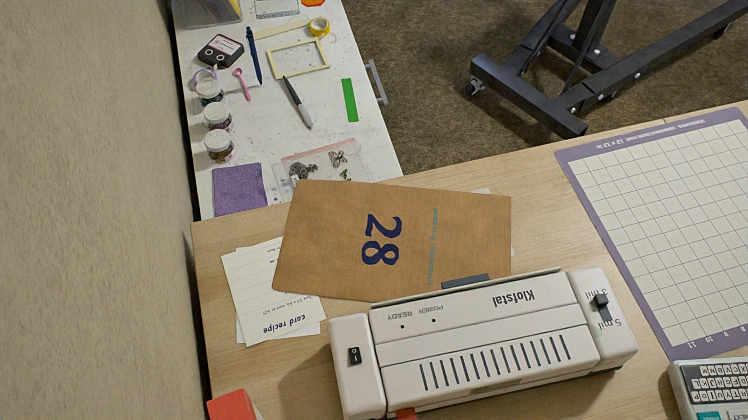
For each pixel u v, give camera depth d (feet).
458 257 2.772
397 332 2.326
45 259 1.258
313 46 3.947
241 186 3.358
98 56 2.071
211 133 3.391
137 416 1.618
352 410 2.177
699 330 2.598
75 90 1.726
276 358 2.533
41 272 1.224
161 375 1.949
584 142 3.129
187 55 3.903
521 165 3.052
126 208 1.988
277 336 2.582
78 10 1.948
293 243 2.807
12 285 1.090
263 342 2.569
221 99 3.687
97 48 2.082
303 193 2.960
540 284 2.432
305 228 2.852
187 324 2.534
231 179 3.381
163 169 2.786
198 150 3.506
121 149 2.098
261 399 2.445
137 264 1.966
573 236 2.840
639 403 2.440
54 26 1.666
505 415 2.415
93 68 1.972
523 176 3.017
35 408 1.071
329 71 3.832
